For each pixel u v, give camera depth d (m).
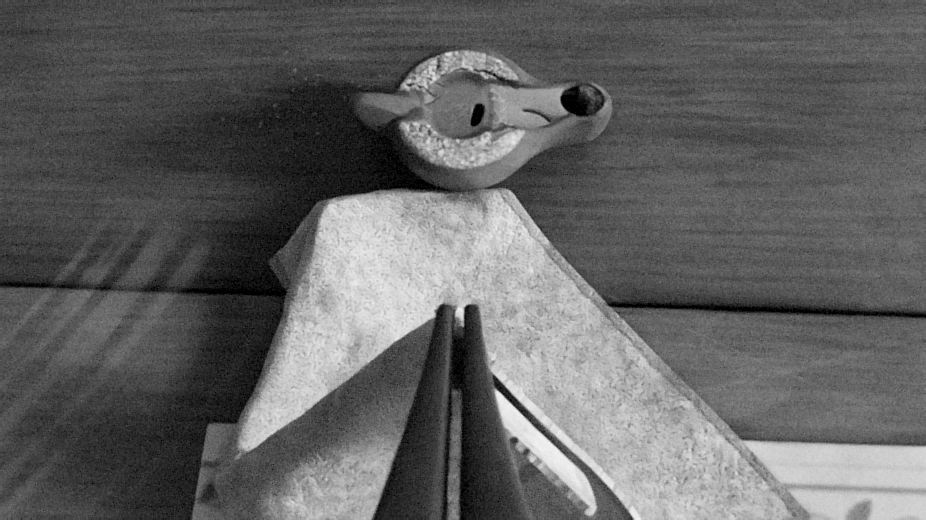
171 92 0.303
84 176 0.289
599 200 0.270
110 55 0.313
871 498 0.219
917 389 0.235
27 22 0.324
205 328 0.260
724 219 0.264
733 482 0.221
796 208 0.264
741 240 0.260
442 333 0.124
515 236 0.260
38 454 0.246
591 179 0.274
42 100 0.306
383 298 0.250
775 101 0.282
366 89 0.297
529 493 0.195
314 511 0.200
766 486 0.220
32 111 0.304
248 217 0.277
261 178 0.283
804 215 0.262
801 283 0.252
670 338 0.247
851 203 0.263
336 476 0.193
